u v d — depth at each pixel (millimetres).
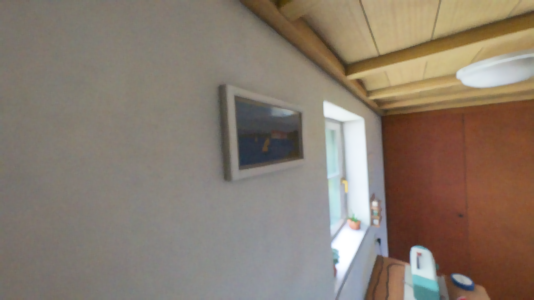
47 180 142
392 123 1812
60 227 147
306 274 473
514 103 1330
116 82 178
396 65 613
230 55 296
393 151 1819
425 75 835
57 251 145
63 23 152
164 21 216
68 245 150
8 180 128
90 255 159
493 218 1424
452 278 1076
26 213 134
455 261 1575
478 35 483
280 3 337
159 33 211
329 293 593
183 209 226
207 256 249
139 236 188
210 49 266
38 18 142
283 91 418
